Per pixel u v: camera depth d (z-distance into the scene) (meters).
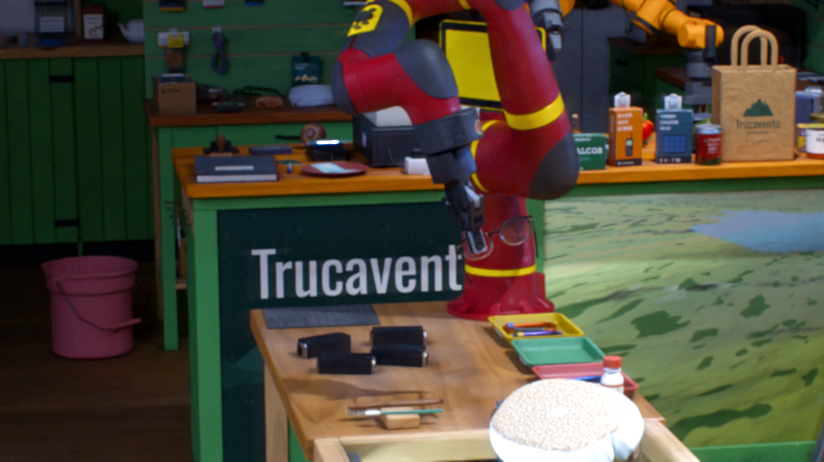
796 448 6.500
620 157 6.268
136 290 8.984
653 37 9.755
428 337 4.292
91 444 6.898
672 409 6.429
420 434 3.660
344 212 6.172
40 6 9.598
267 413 4.520
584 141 6.204
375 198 6.167
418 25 9.909
